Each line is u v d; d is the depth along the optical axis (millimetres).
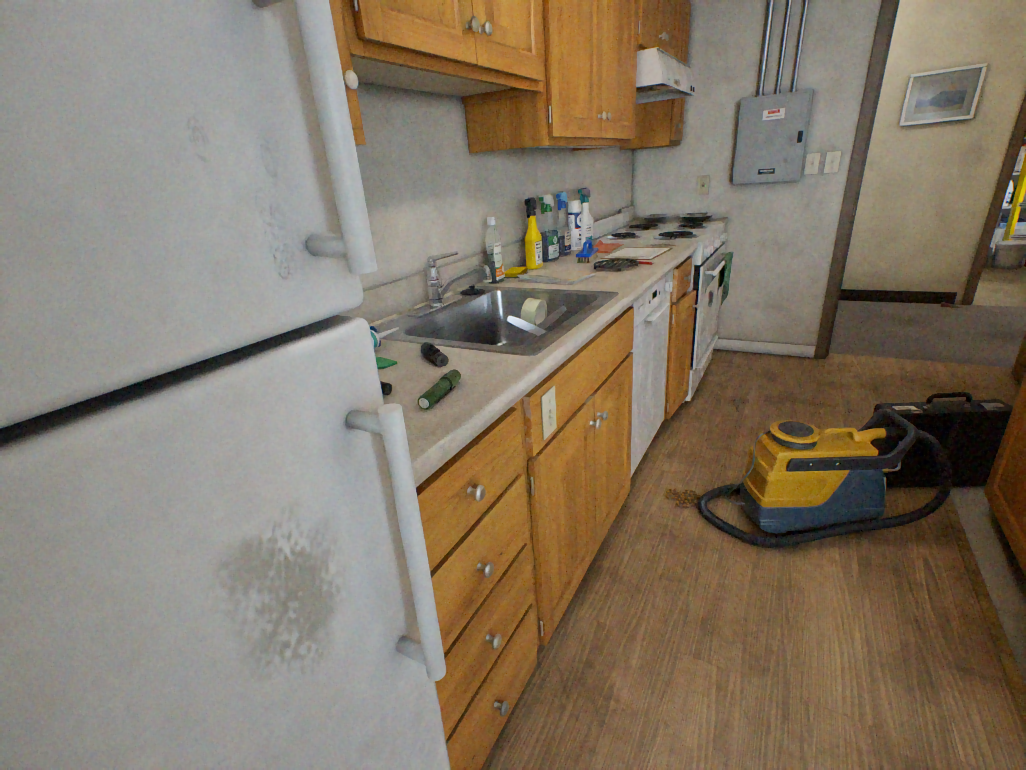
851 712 1280
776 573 1701
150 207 317
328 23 341
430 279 1576
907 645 1438
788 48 2888
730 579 1689
